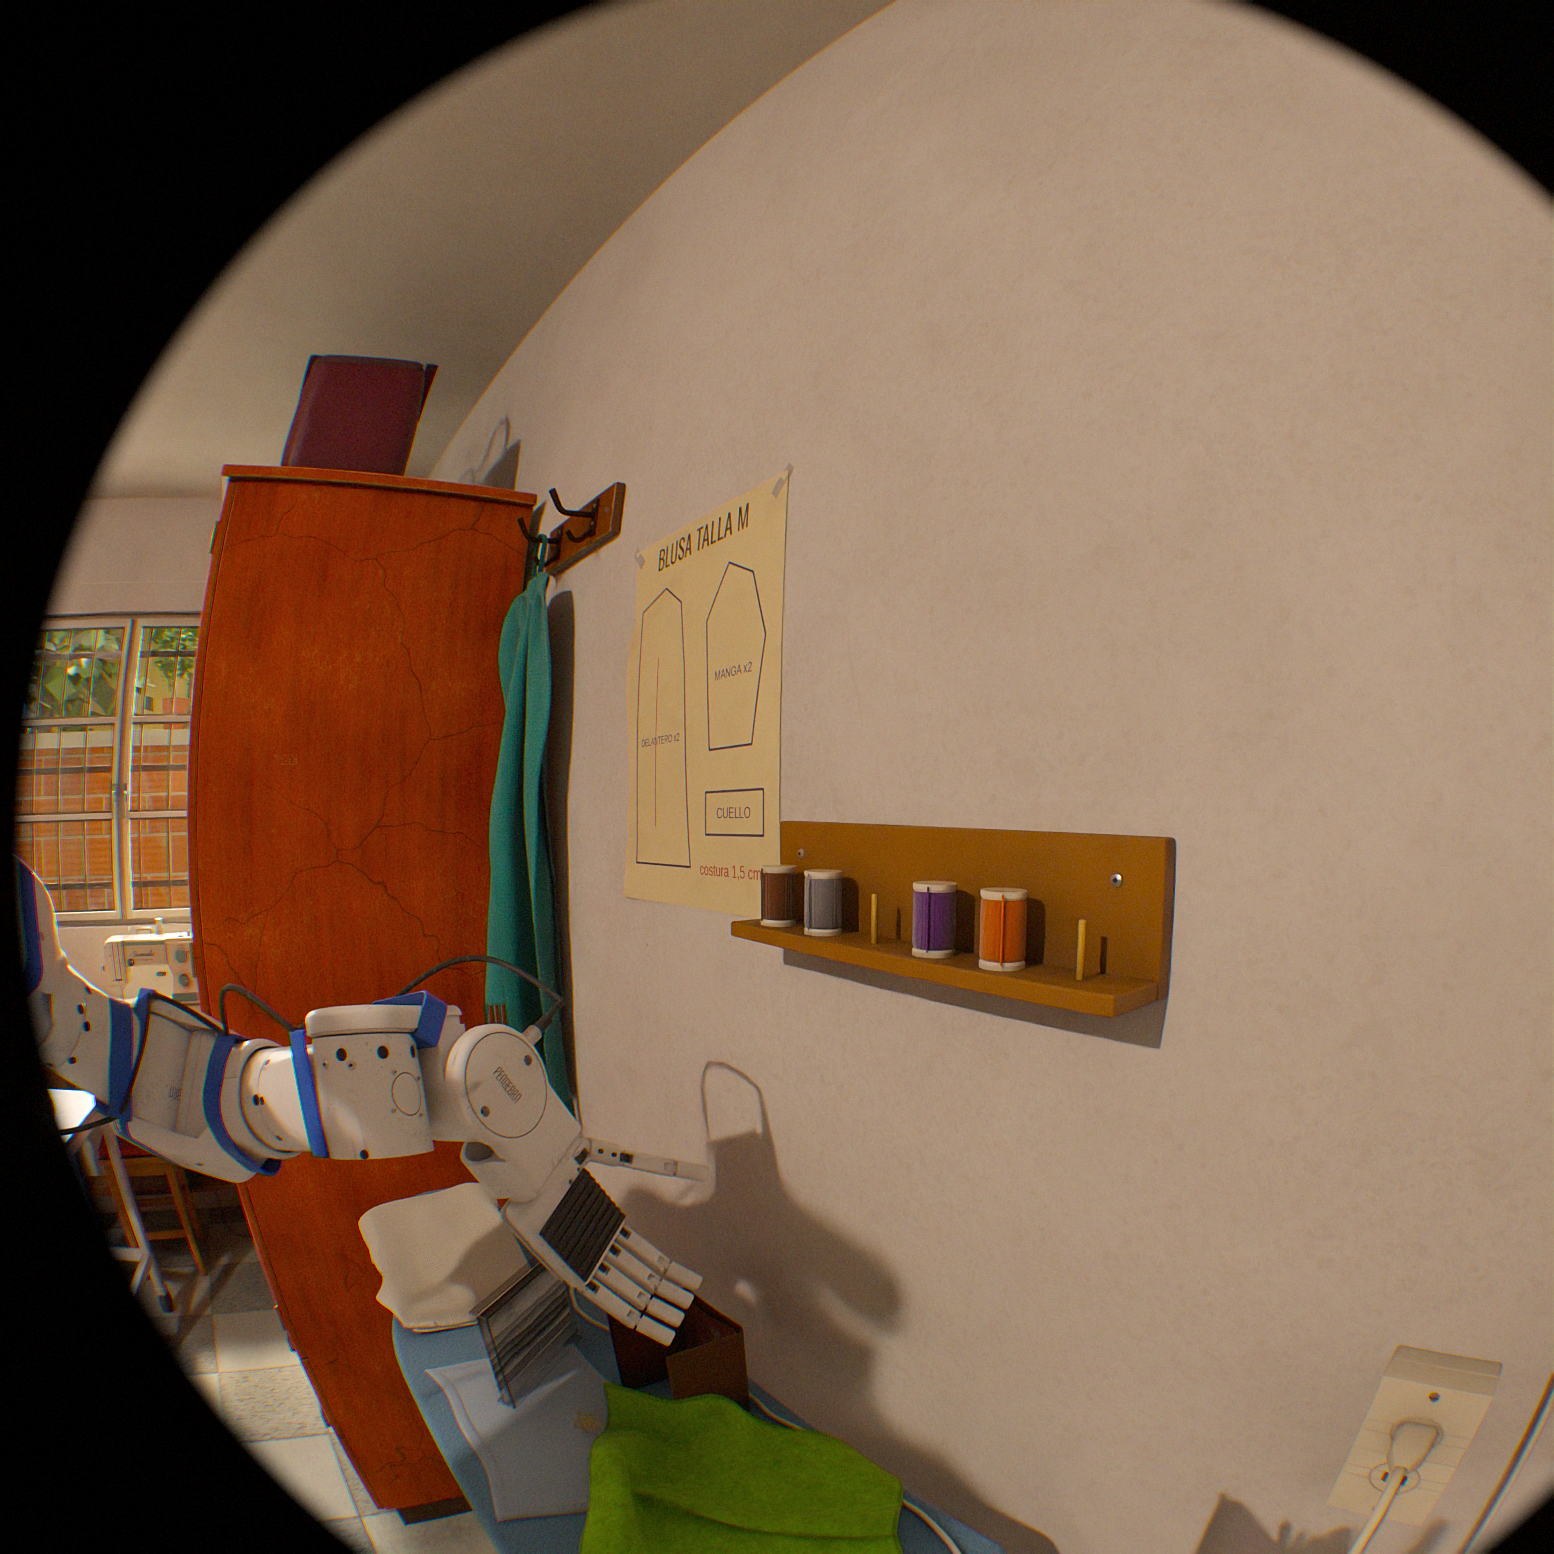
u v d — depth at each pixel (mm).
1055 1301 497
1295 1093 389
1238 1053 413
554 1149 487
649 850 855
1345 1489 303
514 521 1110
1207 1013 427
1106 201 433
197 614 1782
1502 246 255
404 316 1168
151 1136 361
